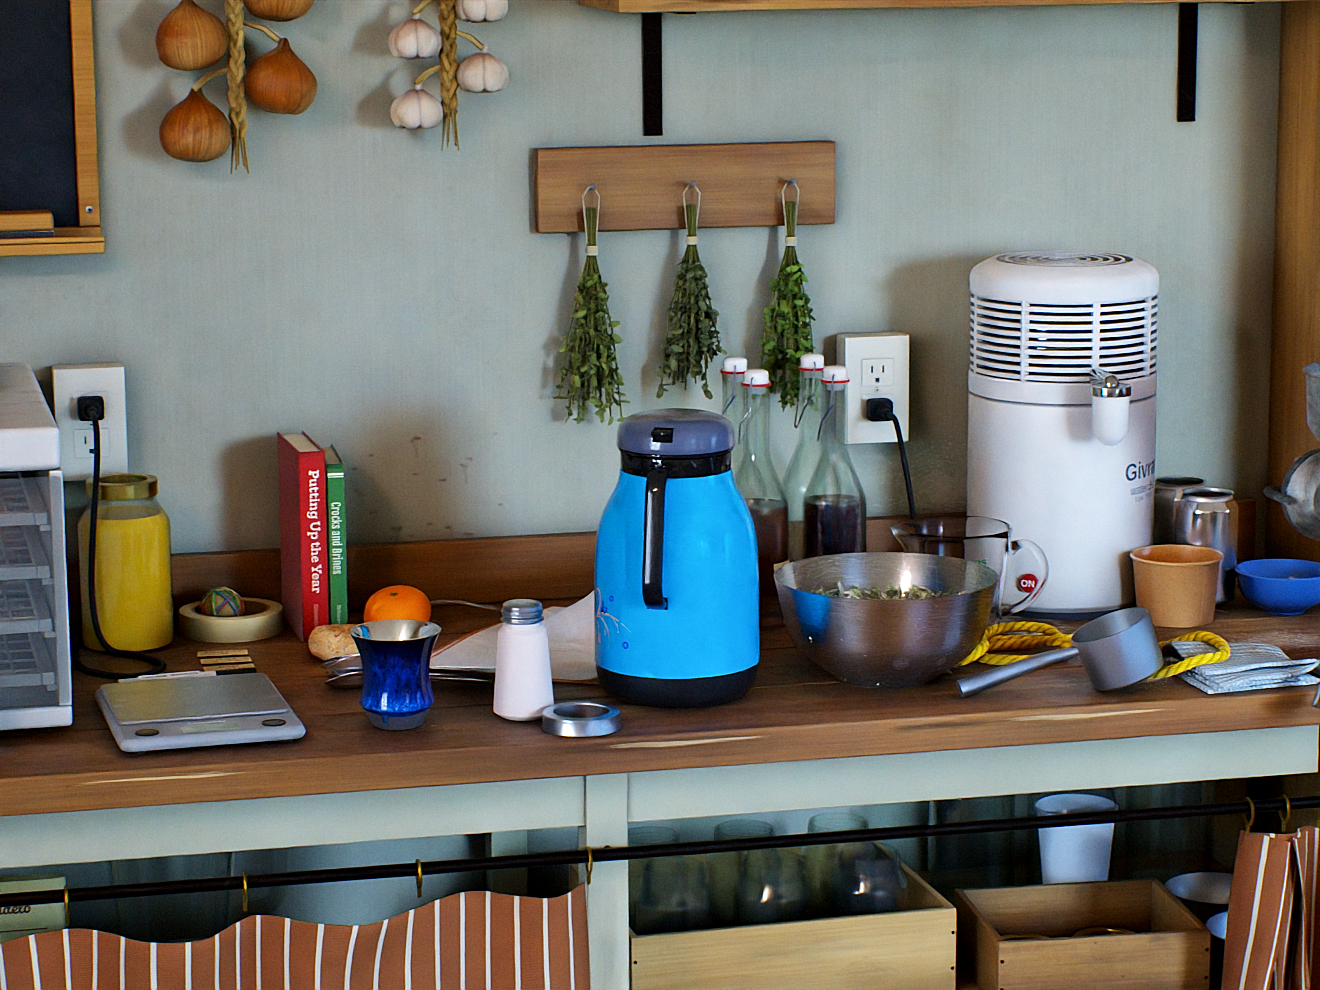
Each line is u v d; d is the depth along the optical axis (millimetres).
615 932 3112
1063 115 3653
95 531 3338
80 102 3393
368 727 3076
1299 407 3691
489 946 3075
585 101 3528
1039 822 3165
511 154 3521
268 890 3610
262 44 3440
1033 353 3438
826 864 3566
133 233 3445
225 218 3464
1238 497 3781
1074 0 3422
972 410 3519
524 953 3065
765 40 3561
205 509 3516
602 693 3195
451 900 3049
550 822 3083
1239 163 3711
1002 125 3639
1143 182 3689
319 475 3384
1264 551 3806
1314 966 3269
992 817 3790
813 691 3197
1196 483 3627
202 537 3521
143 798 2944
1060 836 3508
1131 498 3482
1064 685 3214
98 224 3420
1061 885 3475
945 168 3633
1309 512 3268
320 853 3616
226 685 3155
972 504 3535
